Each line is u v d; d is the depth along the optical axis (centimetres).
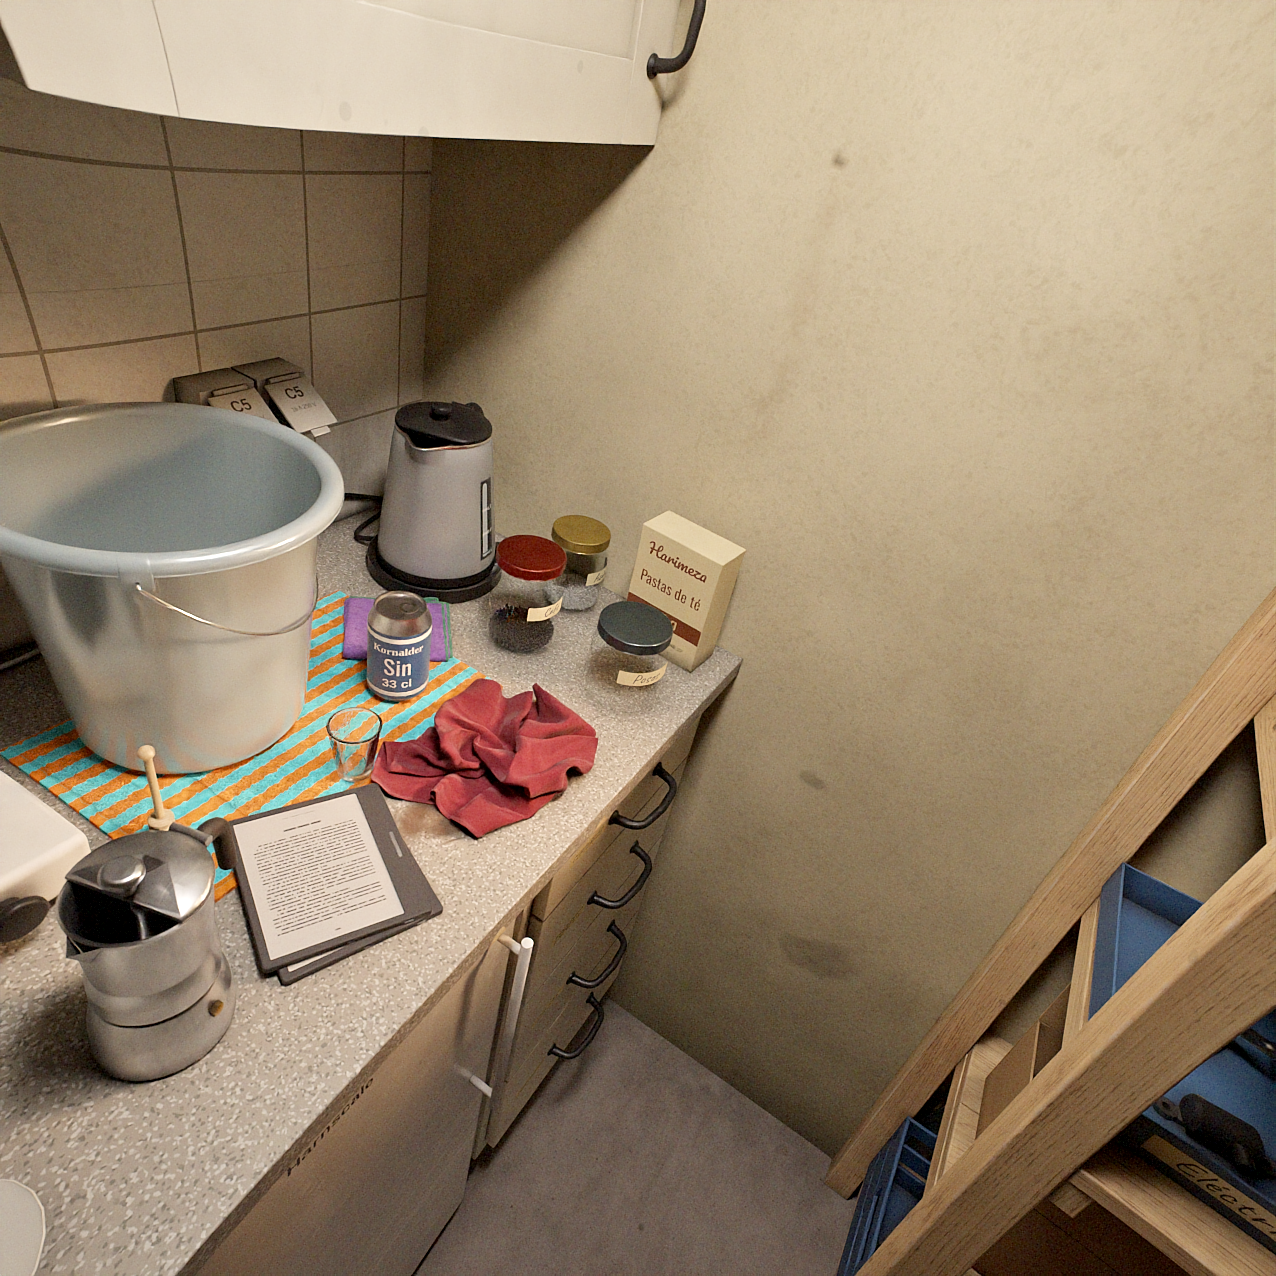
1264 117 67.8
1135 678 89.0
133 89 47.1
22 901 62.3
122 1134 56.9
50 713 83.1
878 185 81.6
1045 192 75.3
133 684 70.3
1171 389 76.7
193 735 75.8
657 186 92.7
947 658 98.9
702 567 100.7
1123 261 74.5
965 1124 107.9
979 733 100.9
